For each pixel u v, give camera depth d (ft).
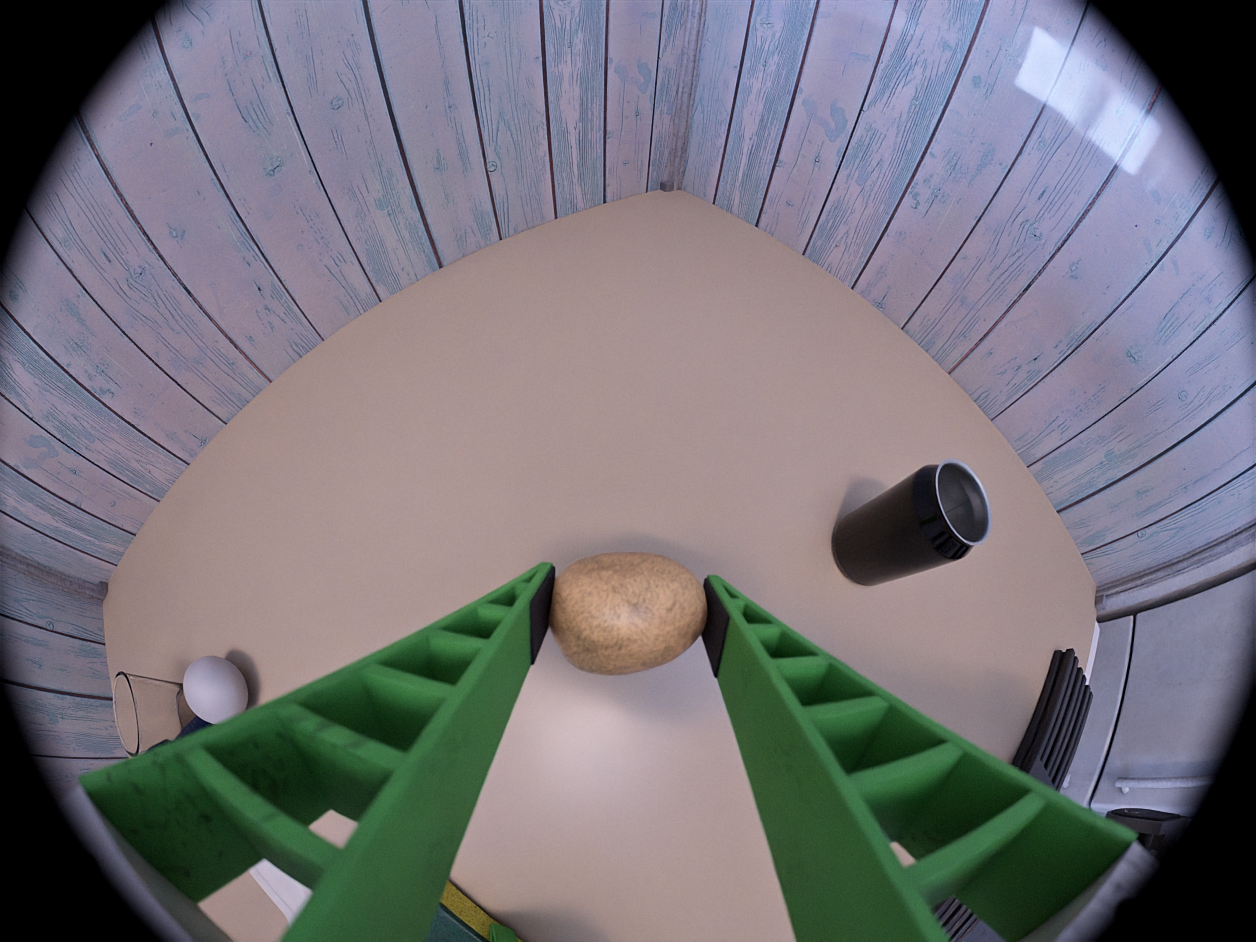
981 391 1.108
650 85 1.101
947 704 0.658
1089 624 0.696
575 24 0.687
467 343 1.115
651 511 0.891
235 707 0.465
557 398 1.025
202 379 0.753
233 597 0.681
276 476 0.871
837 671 0.193
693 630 0.311
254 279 0.728
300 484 0.866
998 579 0.818
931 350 1.234
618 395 1.037
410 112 0.700
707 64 1.010
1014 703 0.620
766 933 0.389
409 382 1.040
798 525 0.889
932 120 0.589
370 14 0.302
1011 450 1.066
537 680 0.707
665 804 0.590
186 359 0.651
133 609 0.531
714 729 0.672
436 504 0.870
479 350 1.101
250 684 0.581
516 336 1.131
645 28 0.803
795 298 1.311
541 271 1.300
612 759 0.637
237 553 0.743
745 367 1.113
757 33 0.738
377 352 1.100
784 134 1.086
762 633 0.256
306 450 0.918
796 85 0.855
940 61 0.380
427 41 0.501
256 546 0.764
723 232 1.521
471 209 1.197
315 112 0.476
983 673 0.685
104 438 0.409
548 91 0.922
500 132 0.979
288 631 0.676
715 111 1.212
